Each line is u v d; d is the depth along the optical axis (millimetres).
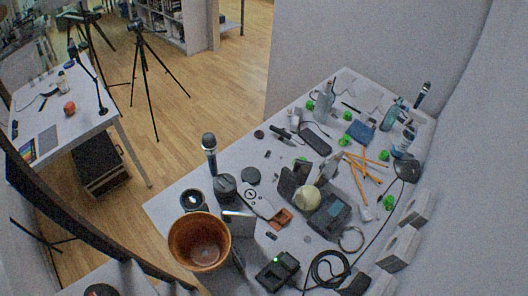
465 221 230
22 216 1026
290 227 596
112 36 3588
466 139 419
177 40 3142
